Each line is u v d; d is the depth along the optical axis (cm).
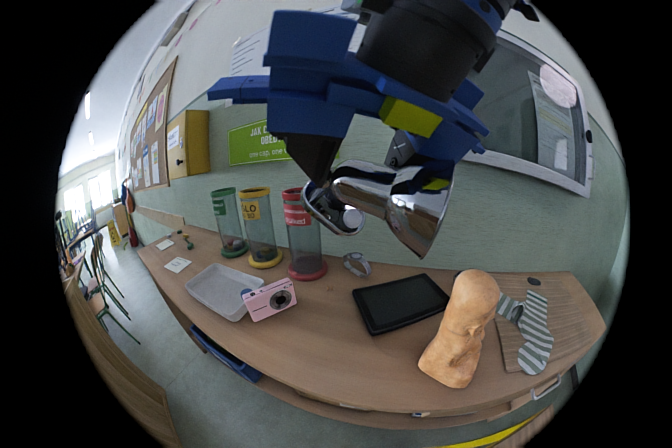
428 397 14.0
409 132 8.1
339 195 13.2
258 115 43.3
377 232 45.2
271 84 6.3
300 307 32.3
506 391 9.2
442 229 39.8
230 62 38.5
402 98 6.1
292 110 7.1
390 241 44.9
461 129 8.6
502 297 27.7
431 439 29.6
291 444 32.4
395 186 10.7
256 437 31.4
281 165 46.7
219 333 23.2
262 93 6.7
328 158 11.4
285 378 18.0
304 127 8.2
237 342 22.5
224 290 33.8
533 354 11.6
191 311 26.0
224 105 45.1
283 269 44.3
